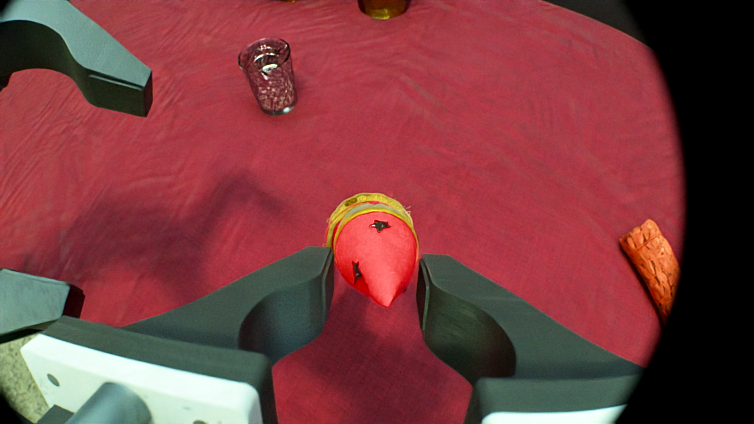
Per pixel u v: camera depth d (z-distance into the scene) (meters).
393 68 0.383
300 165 0.333
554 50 0.368
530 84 0.347
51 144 0.406
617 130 0.304
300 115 0.366
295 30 0.443
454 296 0.079
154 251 0.308
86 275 0.305
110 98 0.108
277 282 0.088
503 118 0.329
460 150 0.317
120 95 0.106
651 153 0.286
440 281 0.087
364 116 0.353
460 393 0.221
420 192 0.301
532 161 0.301
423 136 0.331
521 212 0.279
